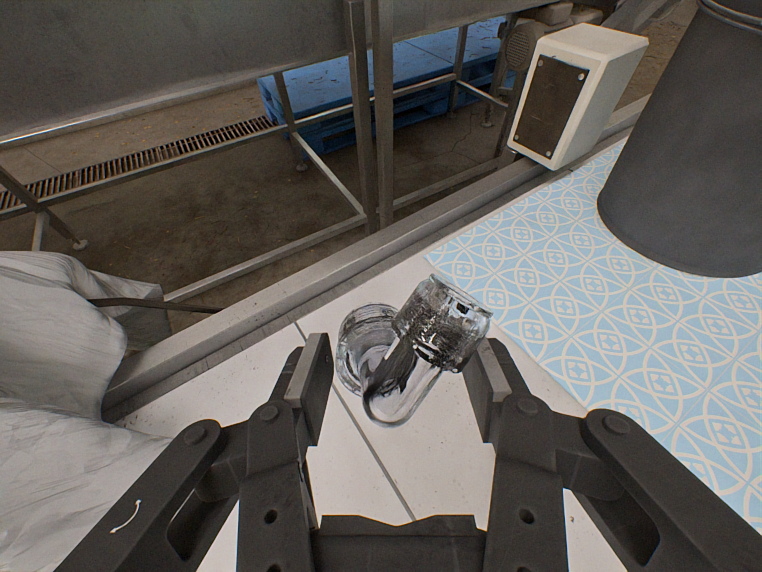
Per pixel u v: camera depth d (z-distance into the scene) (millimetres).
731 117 325
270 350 413
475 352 105
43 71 586
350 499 311
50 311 301
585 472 76
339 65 2138
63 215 1779
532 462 69
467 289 453
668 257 450
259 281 1418
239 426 91
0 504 219
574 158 560
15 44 549
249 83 2758
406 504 306
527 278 460
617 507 76
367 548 58
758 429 328
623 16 1019
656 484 62
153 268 1498
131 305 378
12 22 532
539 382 371
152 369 376
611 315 417
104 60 616
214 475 82
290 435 80
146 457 275
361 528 62
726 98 323
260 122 2411
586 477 77
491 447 332
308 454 337
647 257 469
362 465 328
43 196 1950
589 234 507
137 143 2238
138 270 1495
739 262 413
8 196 1926
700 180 370
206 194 1832
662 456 67
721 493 297
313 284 443
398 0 802
